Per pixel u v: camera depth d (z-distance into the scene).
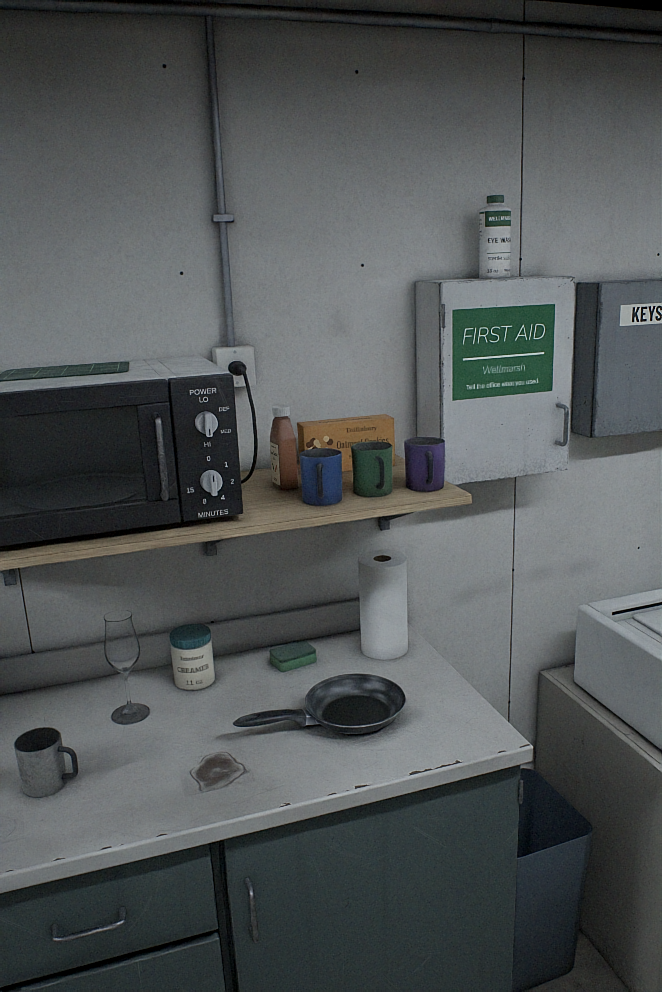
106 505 1.384
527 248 1.913
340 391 1.857
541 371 1.846
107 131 1.563
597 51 1.842
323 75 1.665
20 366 1.623
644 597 2.137
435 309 1.758
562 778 2.199
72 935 1.274
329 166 1.718
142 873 1.325
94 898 1.308
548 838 2.153
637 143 1.935
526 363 1.828
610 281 1.947
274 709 1.665
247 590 1.910
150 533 1.418
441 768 1.448
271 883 1.414
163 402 1.362
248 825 1.343
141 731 1.603
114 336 1.667
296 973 1.487
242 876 1.391
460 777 1.463
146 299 1.668
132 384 1.337
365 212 1.768
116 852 1.277
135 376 1.404
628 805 1.922
